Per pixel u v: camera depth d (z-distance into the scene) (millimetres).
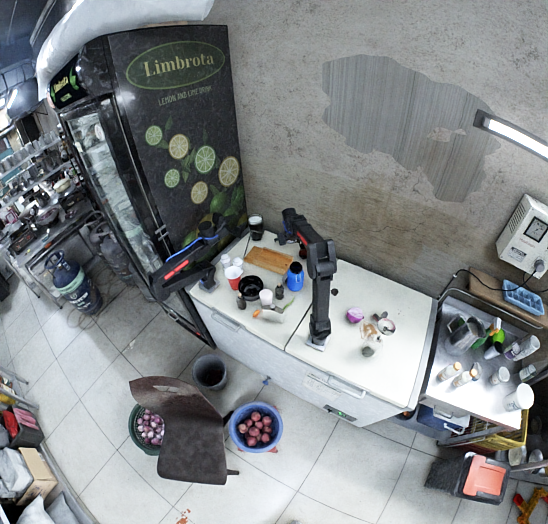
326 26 623
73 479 989
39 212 2022
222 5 699
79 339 1869
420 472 1078
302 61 775
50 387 1491
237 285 1154
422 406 1271
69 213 1990
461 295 1053
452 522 740
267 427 1219
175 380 870
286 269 1246
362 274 1222
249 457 1285
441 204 858
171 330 1974
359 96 767
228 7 699
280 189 1322
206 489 1118
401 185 921
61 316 2043
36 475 728
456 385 800
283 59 803
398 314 1043
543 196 532
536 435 842
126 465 1168
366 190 1037
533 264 614
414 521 835
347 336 989
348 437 1342
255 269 1275
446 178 777
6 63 1375
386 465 1165
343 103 821
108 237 1950
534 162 497
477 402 742
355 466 1195
